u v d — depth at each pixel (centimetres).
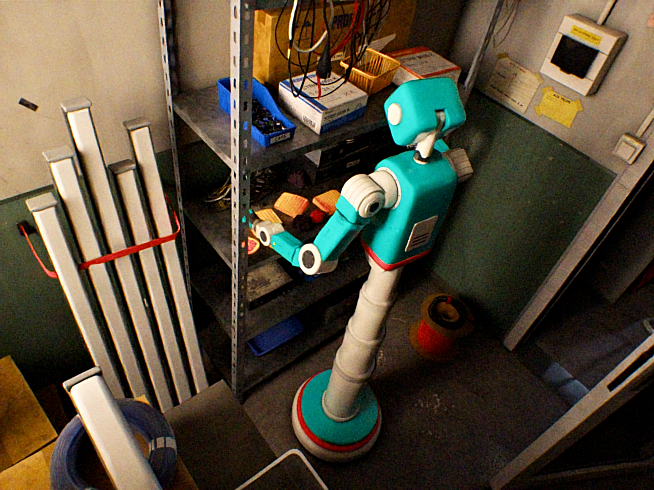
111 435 75.6
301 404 200.7
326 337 229.1
